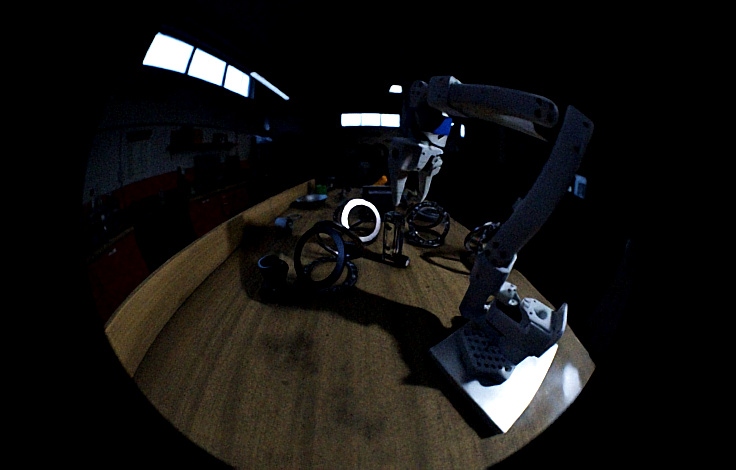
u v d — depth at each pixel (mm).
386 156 4584
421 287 244
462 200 2936
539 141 3502
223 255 290
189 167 1395
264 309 191
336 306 213
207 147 1593
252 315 176
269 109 3404
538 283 966
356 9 1107
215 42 756
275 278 195
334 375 114
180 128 1030
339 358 136
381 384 104
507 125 97
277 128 4070
